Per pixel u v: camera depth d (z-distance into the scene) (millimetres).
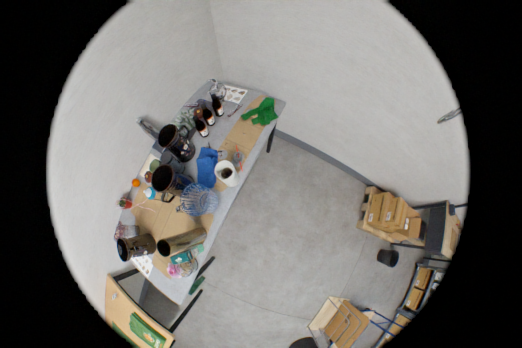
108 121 368
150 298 993
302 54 615
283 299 1114
